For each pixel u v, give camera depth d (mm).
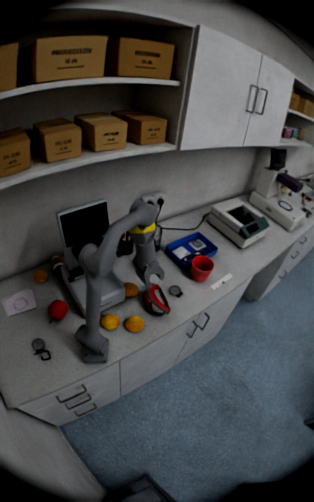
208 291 1159
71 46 417
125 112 799
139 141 754
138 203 732
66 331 918
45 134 554
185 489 967
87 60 473
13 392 674
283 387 1596
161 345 1106
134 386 1404
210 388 1614
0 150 492
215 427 1366
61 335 901
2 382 690
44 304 995
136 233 771
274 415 1407
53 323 935
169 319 1024
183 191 1494
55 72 450
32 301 990
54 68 440
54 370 785
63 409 976
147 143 771
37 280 1062
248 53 644
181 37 550
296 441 1182
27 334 872
